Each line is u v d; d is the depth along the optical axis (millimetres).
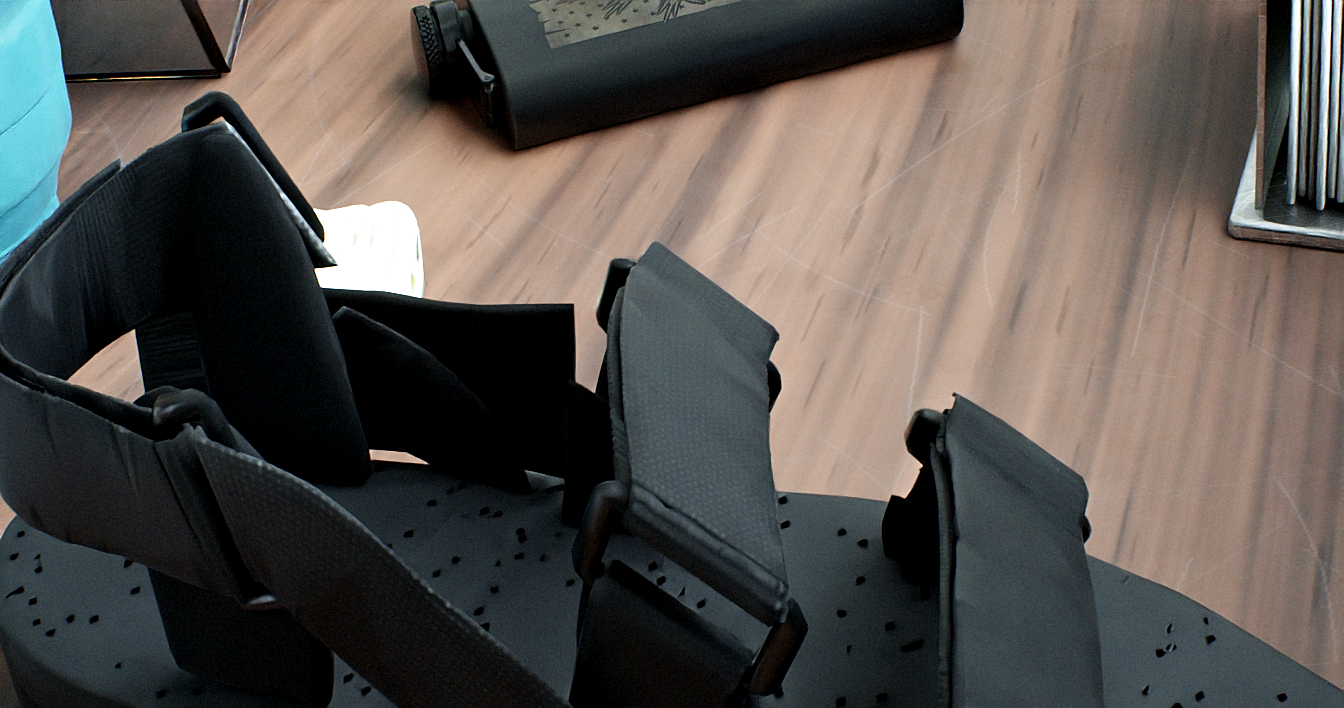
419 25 622
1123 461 469
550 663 395
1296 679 365
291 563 354
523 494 434
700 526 324
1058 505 378
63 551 434
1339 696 358
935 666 386
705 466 333
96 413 369
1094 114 588
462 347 427
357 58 664
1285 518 447
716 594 407
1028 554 355
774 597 322
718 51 606
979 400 492
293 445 438
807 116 604
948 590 342
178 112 650
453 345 428
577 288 547
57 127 576
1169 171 561
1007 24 636
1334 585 429
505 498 434
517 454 436
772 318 527
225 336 430
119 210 424
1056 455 473
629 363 344
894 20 616
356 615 354
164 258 432
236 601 379
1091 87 601
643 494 325
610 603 337
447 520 430
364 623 355
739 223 563
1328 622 421
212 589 368
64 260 419
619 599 337
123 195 424
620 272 398
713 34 607
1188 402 482
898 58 626
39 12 565
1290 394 480
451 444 435
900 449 481
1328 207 530
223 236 418
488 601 410
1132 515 454
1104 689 374
